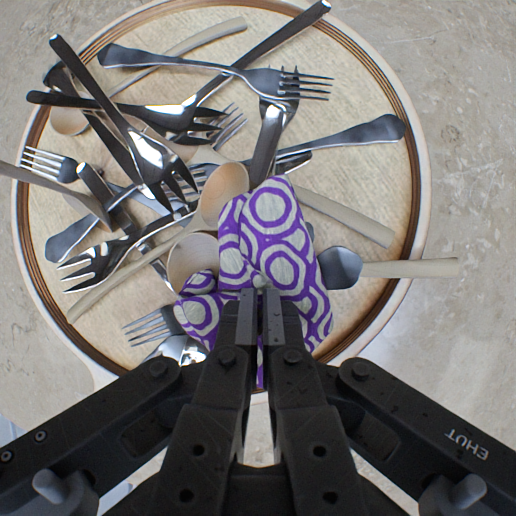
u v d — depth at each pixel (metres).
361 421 0.068
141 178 0.153
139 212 0.174
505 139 0.155
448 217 0.164
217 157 0.157
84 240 0.179
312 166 0.164
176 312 0.150
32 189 0.180
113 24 0.154
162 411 0.065
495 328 0.165
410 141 0.152
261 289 0.115
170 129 0.149
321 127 0.162
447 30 0.152
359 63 0.157
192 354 0.162
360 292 0.167
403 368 0.173
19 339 0.196
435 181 0.163
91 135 0.174
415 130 0.145
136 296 0.178
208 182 0.156
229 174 0.149
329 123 0.162
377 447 0.061
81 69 0.141
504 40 0.147
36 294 0.171
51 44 0.137
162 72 0.167
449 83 0.156
